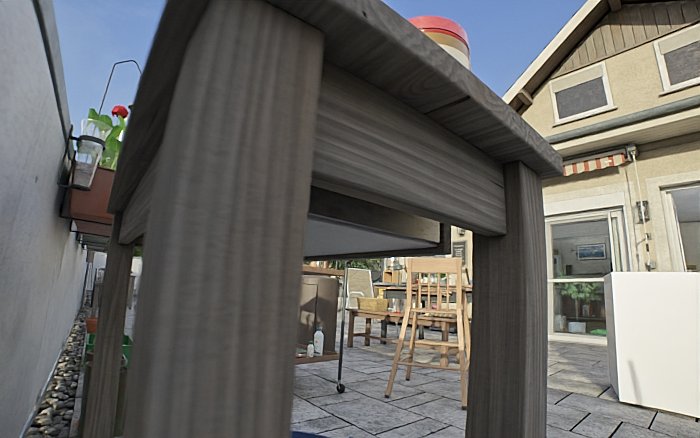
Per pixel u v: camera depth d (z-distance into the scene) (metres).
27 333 0.742
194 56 0.146
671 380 1.678
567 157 4.808
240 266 0.128
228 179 0.130
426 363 3.056
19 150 0.427
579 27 4.824
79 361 1.966
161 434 0.101
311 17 0.163
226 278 0.124
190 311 0.114
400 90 0.224
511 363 0.283
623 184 4.230
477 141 0.288
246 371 0.123
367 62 0.197
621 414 1.628
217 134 0.129
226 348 0.120
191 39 0.176
